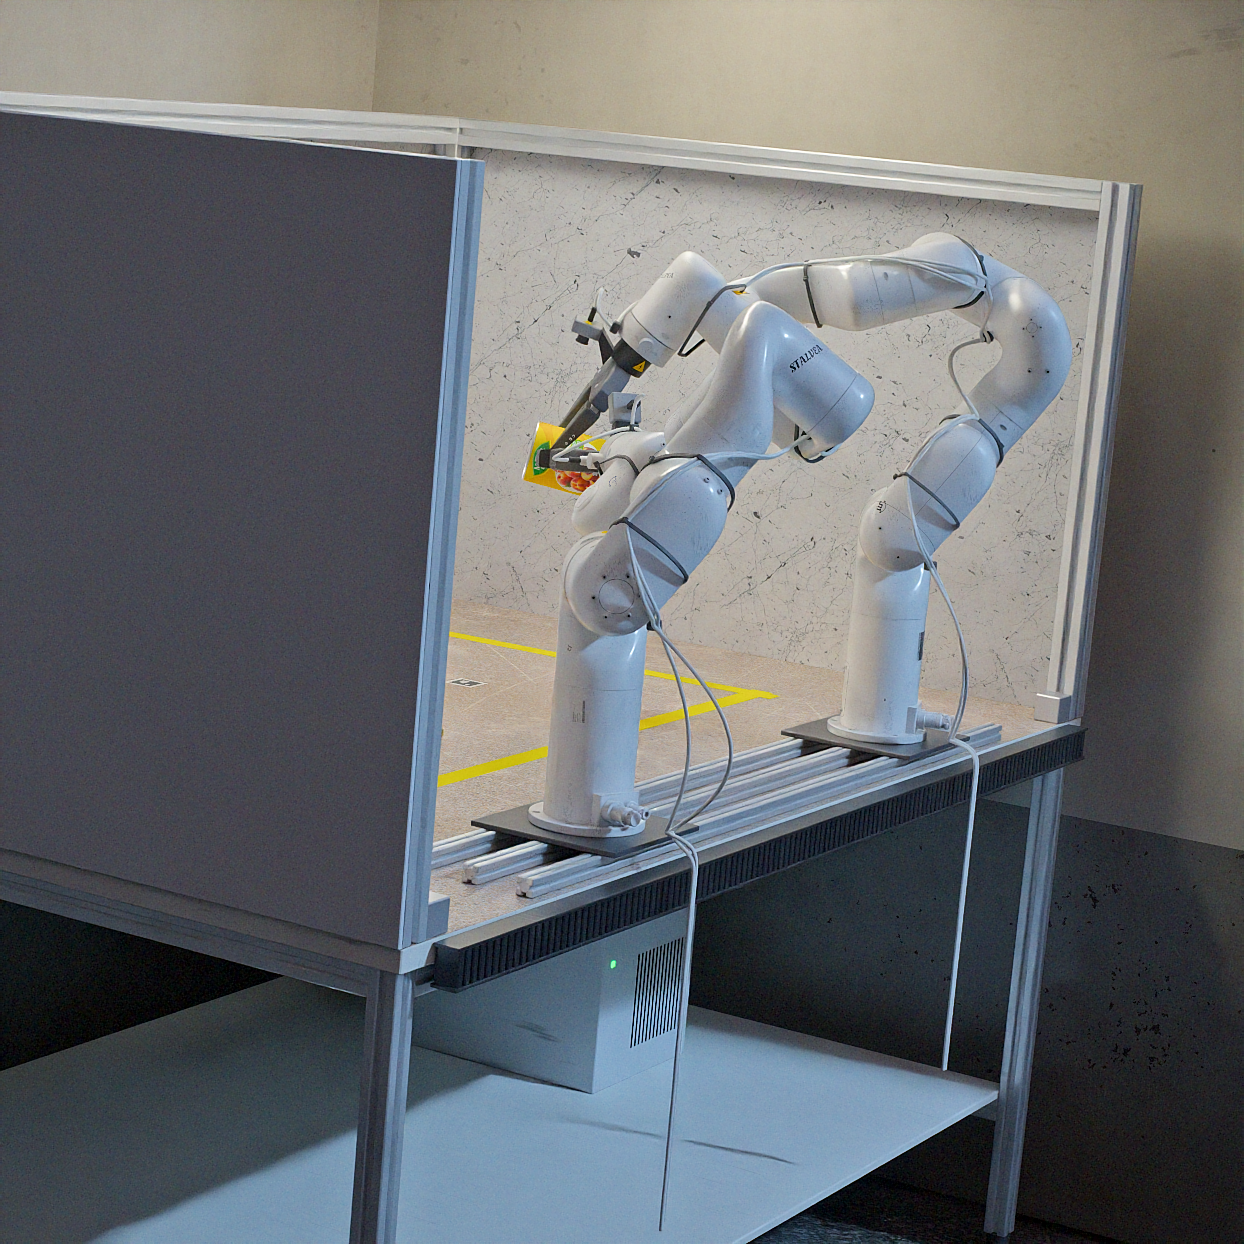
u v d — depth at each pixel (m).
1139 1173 4.482
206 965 4.893
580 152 4.586
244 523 2.952
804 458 3.422
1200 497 4.326
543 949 3.086
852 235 4.420
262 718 2.966
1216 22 4.240
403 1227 3.696
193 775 3.016
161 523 3.003
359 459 2.877
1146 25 4.288
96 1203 3.688
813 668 4.508
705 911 4.783
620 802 3.302
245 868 2.996
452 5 4.822
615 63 4.695
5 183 3.056
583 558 3.211
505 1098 4.187
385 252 2.837
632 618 3.205
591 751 3.296
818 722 3.995
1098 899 4.466
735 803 3.625
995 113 4.409
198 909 3.039
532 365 4.714
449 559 2.881
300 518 2.918
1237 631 4.321
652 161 4.526
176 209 2.953
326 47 4.782
